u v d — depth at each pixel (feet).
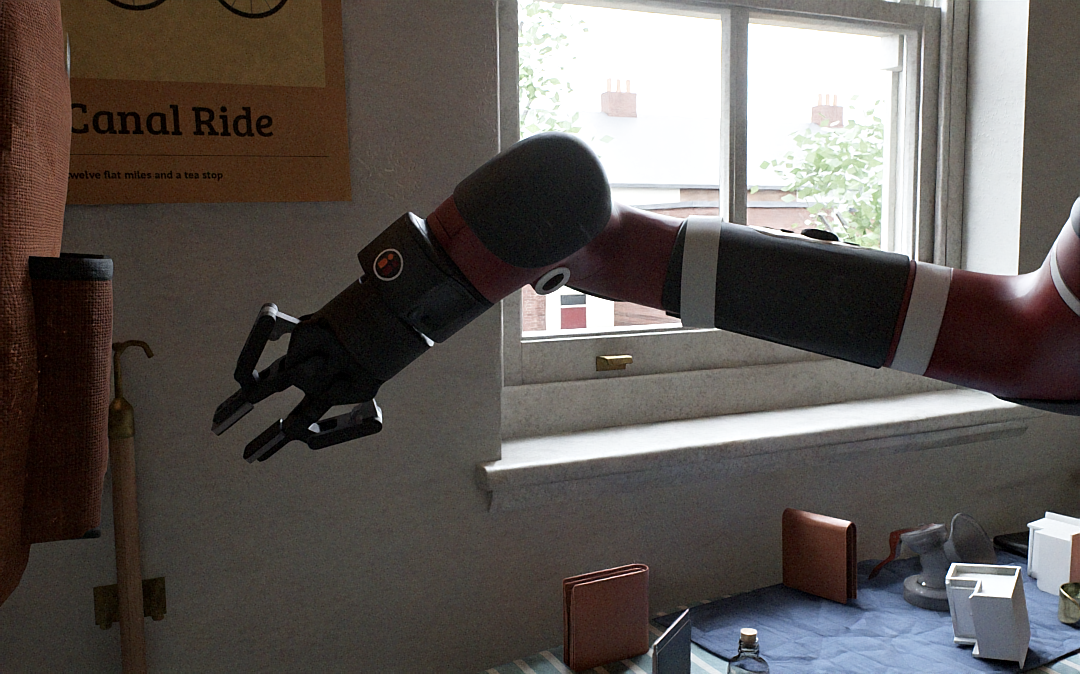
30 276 1.617
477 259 2.166
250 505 3.324
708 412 4.576
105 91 3.007
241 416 2.324
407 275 2.101
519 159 2.161
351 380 2.340
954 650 3.458
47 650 3.084
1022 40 4.806
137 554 3.097
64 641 3.104
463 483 3.665
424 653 3.657
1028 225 4.904
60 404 1.664
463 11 3.500
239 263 3.237
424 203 3.500
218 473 3.267
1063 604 3.667
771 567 4.365
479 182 2.176
